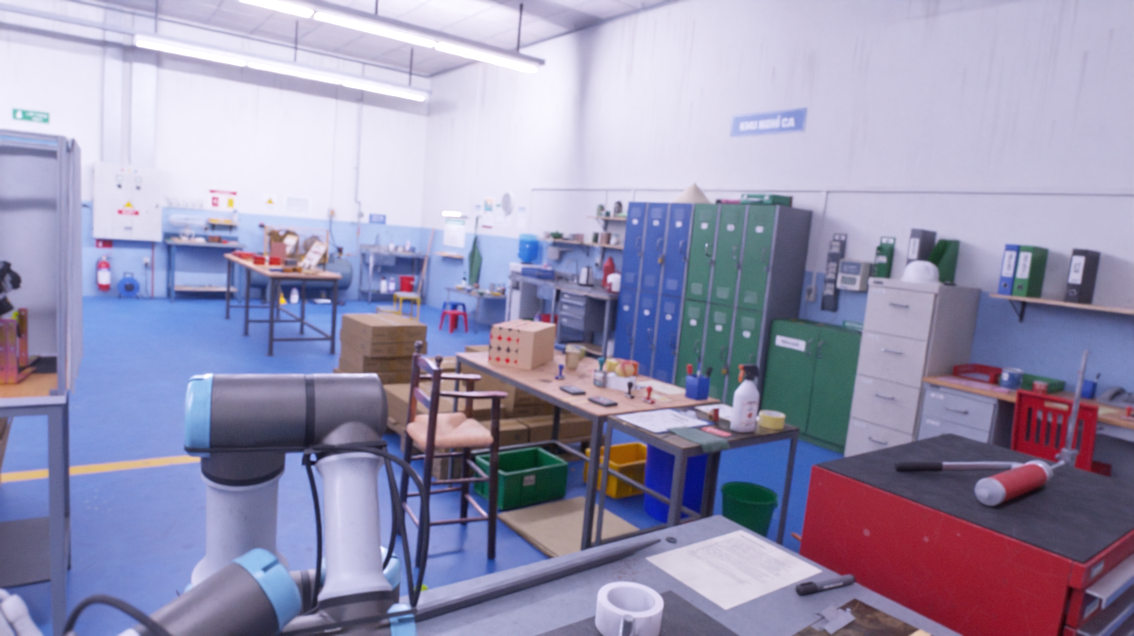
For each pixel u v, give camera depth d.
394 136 11.301
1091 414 3.383
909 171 4.909
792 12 5.708
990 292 4.468
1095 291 3.991
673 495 2.308
